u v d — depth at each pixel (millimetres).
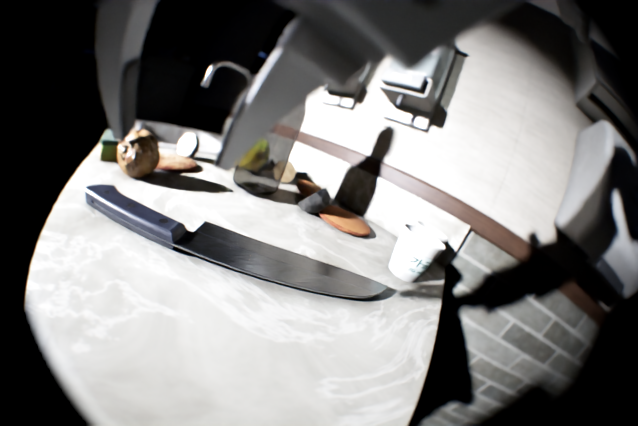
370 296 149
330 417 56
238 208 212
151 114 1093
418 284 218
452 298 324
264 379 65
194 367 52
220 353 66
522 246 243
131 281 66
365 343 109
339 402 65
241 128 55
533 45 157
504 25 184
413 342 122
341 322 121
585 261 149
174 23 1641
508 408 186
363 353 101
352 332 115
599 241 83
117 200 89
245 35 793
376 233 342
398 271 215
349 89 390
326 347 97
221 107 858
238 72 777
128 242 84
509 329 247
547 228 215
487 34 222
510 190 260
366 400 69
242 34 823
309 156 487
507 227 266
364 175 406
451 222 313
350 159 435
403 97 299
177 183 194
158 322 60
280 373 71
